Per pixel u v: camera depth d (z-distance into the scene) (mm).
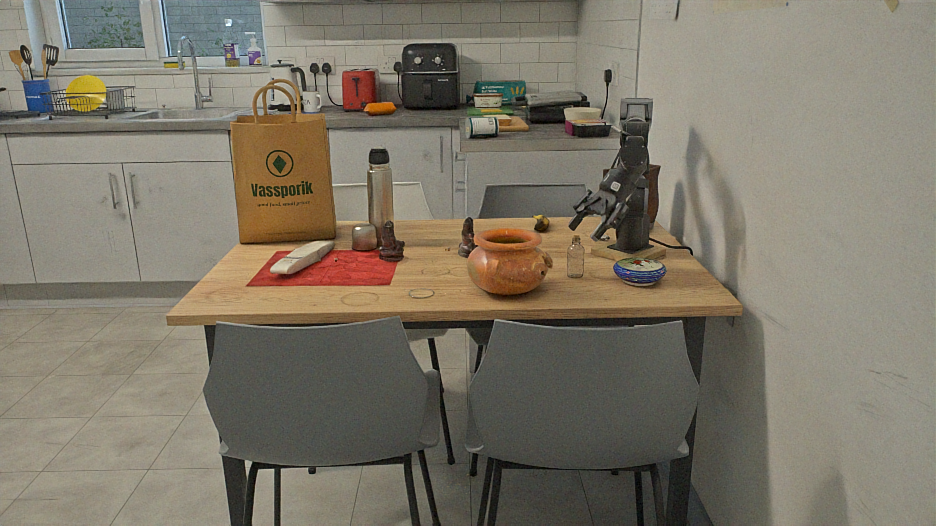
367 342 1316
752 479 1591
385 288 1646
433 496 1930
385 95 3835
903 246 1035
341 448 1415
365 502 2103
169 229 3435
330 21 3717
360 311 1516
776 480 1469
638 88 2529
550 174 2636
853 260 1167
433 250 1919
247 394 1354
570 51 3778
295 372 1327
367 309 1526
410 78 3482
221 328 1303
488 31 3742
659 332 1272
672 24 2119
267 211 1959
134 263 3485
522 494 2128
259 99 3833
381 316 1518
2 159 3324
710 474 1860
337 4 3692
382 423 1398
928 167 977
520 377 1327
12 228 3424
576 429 1357
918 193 1000
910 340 1023
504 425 1381
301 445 1404
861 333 1148
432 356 2229
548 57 3786
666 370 1310
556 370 1306
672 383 1323
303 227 1995
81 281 3510
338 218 2457
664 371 1310
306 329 1283
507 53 3777
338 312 1515
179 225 3430
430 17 3717
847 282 1187
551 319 1595
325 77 3802
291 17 3709
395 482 2193
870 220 1117
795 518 1388
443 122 3276
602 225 1637
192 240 3453
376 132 3307
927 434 989
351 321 1521
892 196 1060
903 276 1037
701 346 1609
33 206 3393
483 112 3336
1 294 3594
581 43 3619
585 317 1525
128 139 3303
